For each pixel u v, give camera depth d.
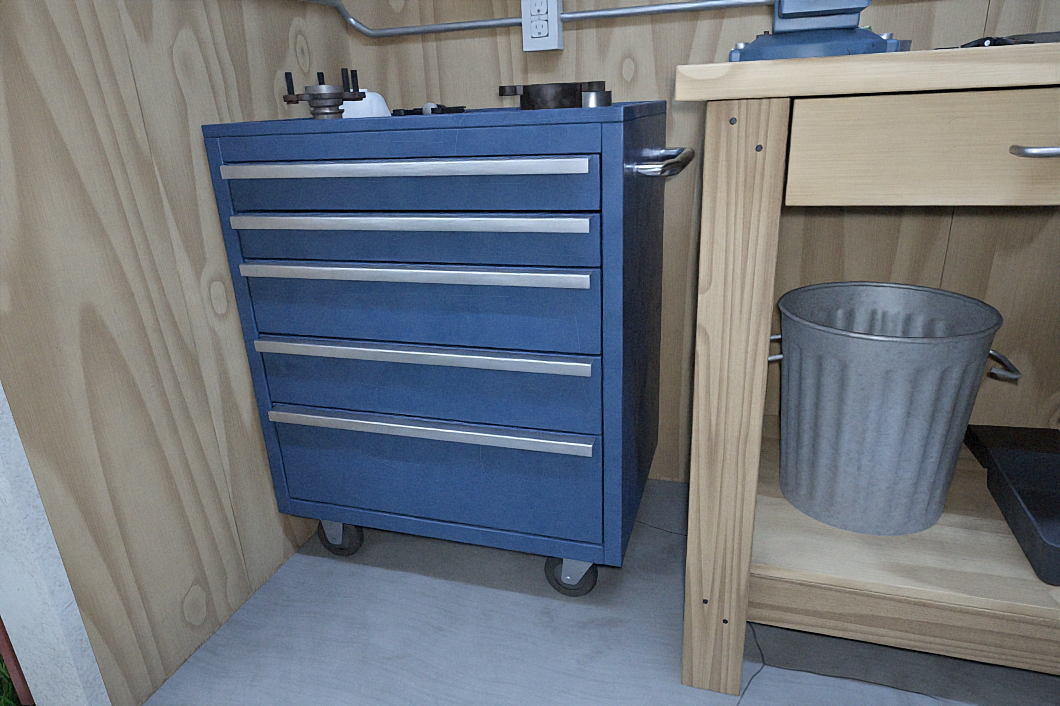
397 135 1.001
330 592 1.329
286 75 1.159
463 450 1.165
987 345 0.959
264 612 1.285
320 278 1.100
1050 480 1.140
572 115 0.915
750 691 1.065
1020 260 1.265
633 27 1.327
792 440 1.116
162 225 1.065
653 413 1.430
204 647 1.208
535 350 1.069
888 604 0.967
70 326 0.931
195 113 1.112
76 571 0.964
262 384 1.248
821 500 1.089
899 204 0.755
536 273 0.986
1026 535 0.986
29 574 0.925
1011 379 1.340
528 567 1.372
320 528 1.417
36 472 0.899
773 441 1.356
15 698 1.090
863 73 0.680
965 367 0.952
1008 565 0.981
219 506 1.224
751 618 1.044
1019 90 0.687
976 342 0.937
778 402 1.499
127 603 1.050
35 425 0.893
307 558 1.433
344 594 1.322
